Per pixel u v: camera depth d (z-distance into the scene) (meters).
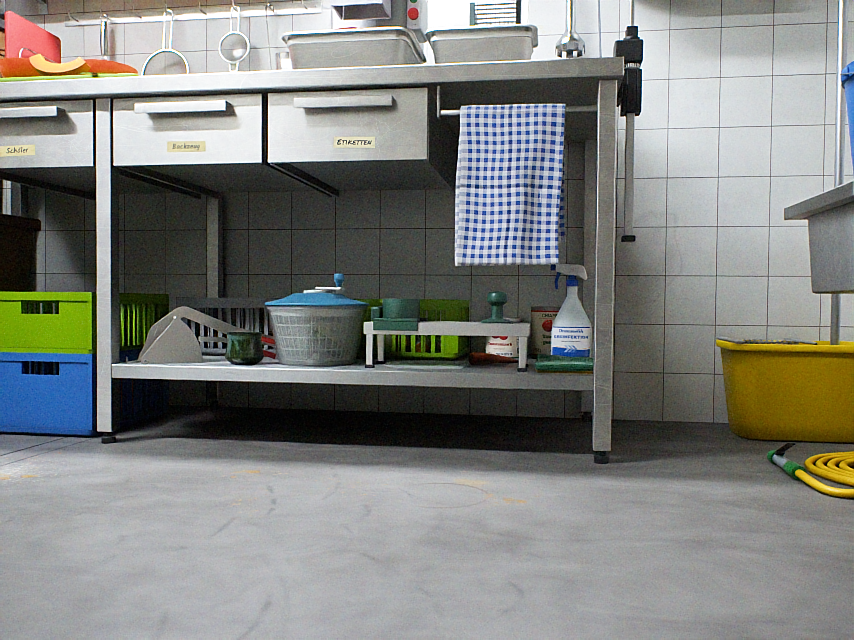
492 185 1.702
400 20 2.026
